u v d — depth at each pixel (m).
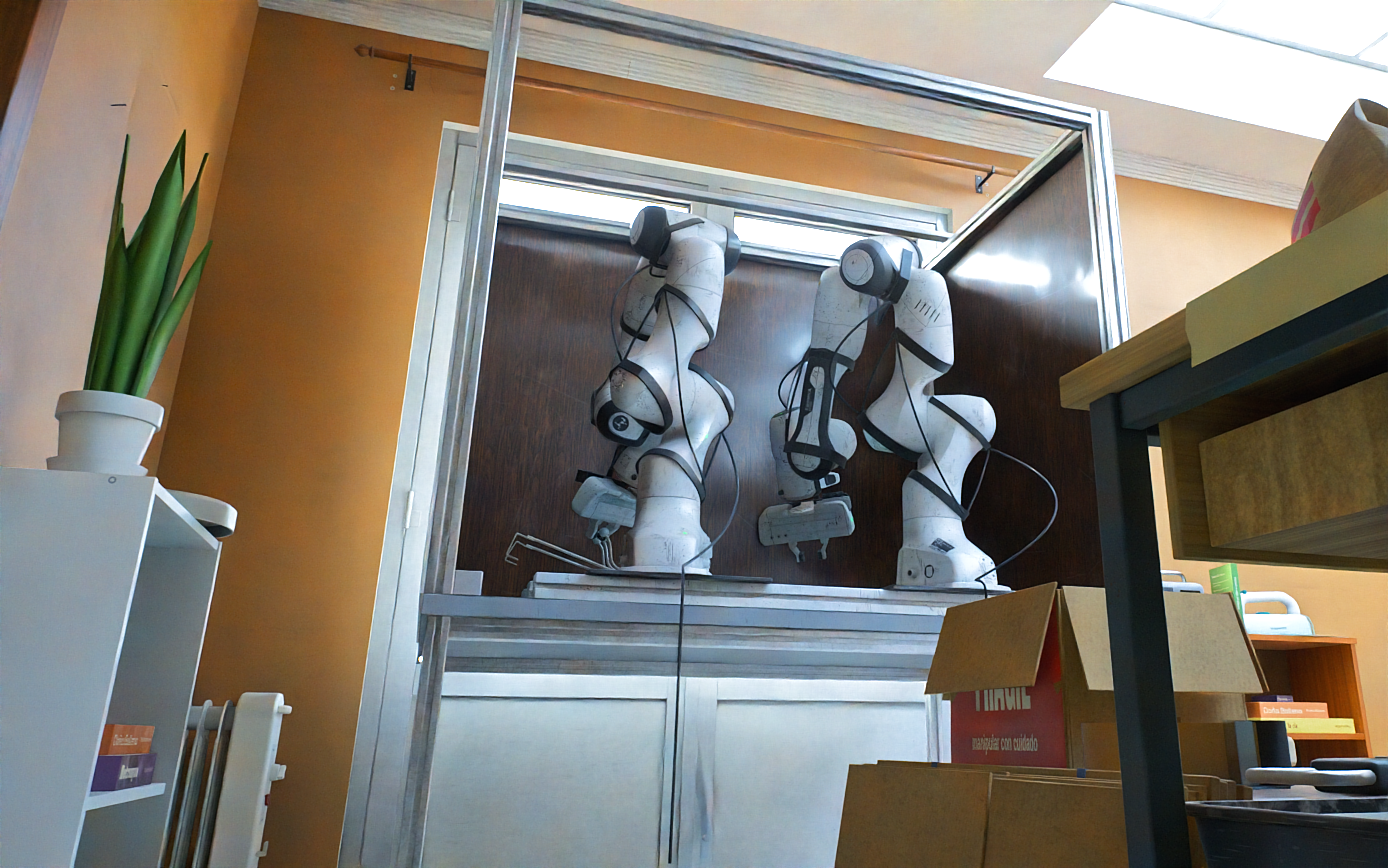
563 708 2.616
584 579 1.659
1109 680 1.040
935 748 2.679
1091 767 0.943
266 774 2.149
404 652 2.528
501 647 2.119
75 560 1.399
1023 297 2.592
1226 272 3.753
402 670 2.514
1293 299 0.508
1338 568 0.654
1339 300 0.500
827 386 2.093
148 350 1.618
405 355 2.714
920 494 2.000
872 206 3.382
